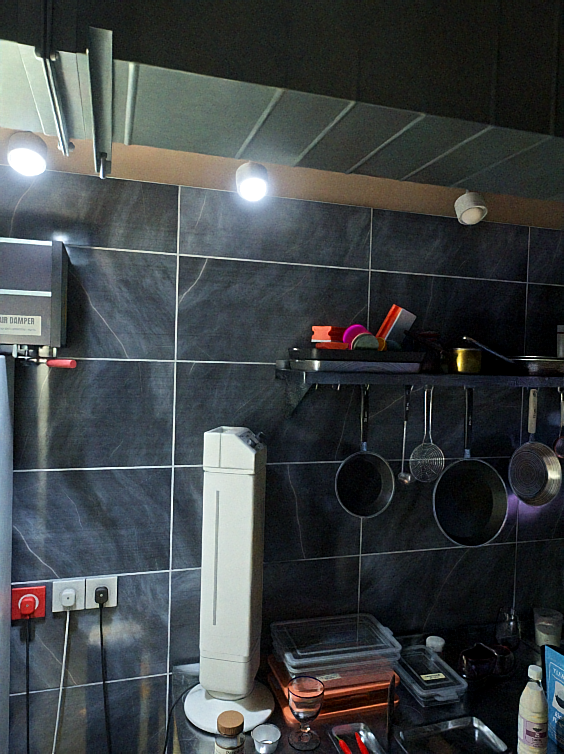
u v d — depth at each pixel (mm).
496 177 1068
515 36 845
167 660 1640
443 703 1583
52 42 658
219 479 1455
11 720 1522
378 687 1547
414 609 1874
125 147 1322
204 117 837
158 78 723
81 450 1549
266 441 1703
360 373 1490
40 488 1522
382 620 1841
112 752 1603
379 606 1835
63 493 1540
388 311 1806
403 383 1529
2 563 1347
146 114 832
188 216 1611
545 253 1976
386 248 1796
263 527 1565
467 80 823
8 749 1489
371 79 779
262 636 1722
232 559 1453
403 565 1856
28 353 1404
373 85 780
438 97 810
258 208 1670
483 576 1949
